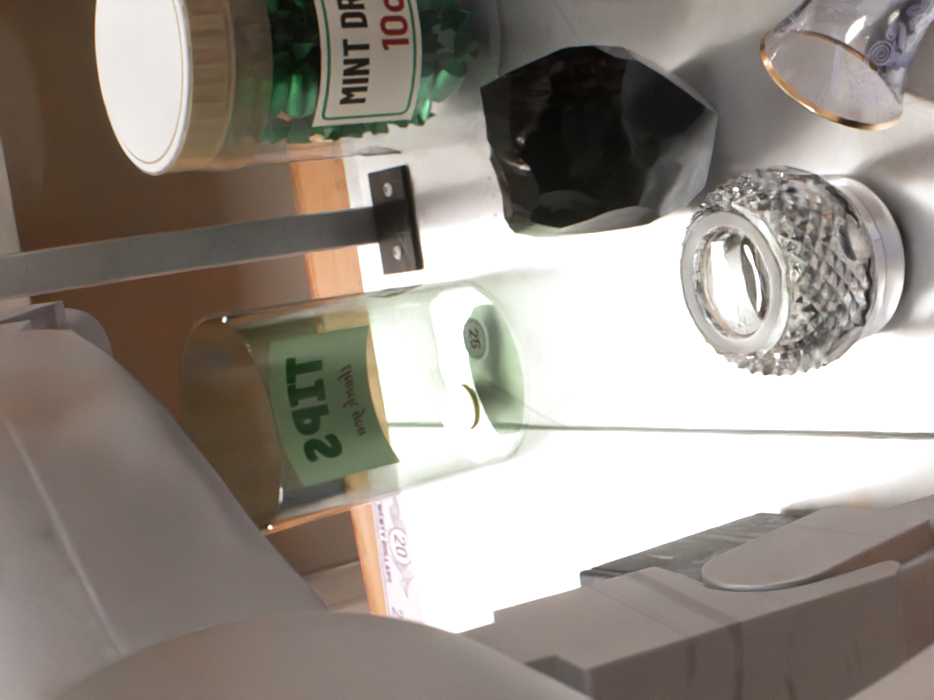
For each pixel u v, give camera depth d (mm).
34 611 96
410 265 812
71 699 80
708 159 635
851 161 585
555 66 562
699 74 629
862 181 584
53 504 104
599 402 733
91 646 94
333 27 638
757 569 146
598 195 600
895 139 567
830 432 632
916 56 550
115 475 109
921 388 591
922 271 575
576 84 570
